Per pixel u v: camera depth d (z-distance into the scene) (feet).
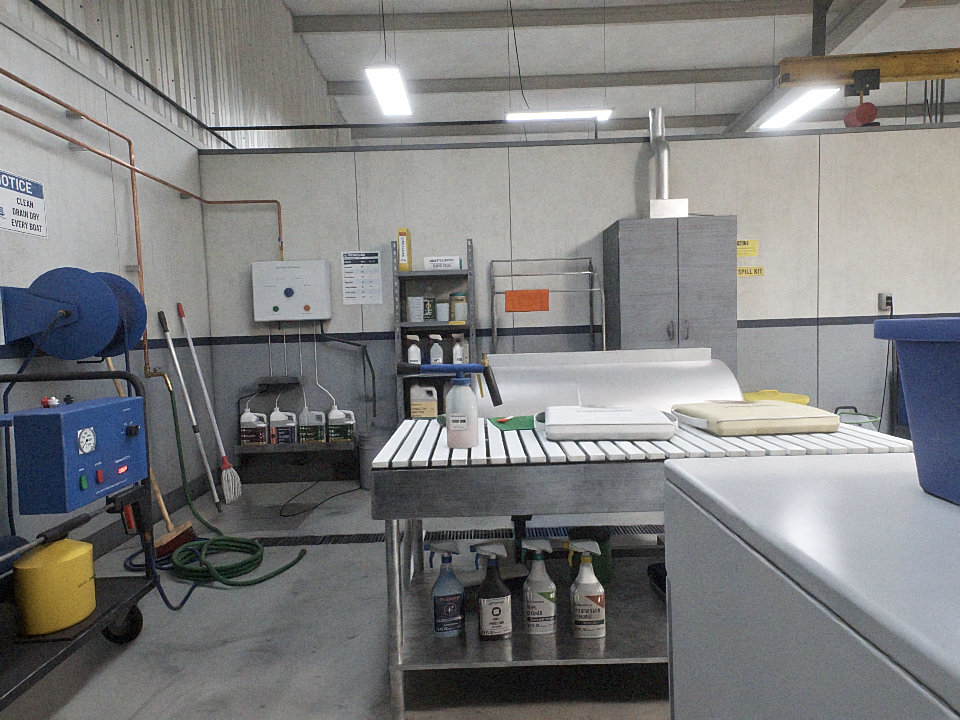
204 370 14.432
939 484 1.588
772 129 34.662
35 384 9.049
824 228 14.715
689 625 1.921
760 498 1.632
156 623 7.962
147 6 12.616
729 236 13.073
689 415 6.695
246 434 14.508
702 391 8.260
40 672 5.675
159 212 12.671
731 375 8.449
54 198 9.598
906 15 24.220
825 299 14.812
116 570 9.818
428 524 11.456
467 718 5.805
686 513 1.906
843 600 1.099
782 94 27.764
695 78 27.480
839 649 1.118
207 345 14.633
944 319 1.439
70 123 10.058
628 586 7.120
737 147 14.596
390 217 14.653
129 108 11.762
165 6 13.425
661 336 13.191
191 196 13.572
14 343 8.656
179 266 13.413
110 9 11.359
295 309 14.313
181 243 13.544
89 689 6.571
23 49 9.130
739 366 14.897
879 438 5.812
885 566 1.180
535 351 14.854
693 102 30.711
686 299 13.149
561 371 8.639
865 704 1.052
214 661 6.984
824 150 14.610
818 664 1.190
